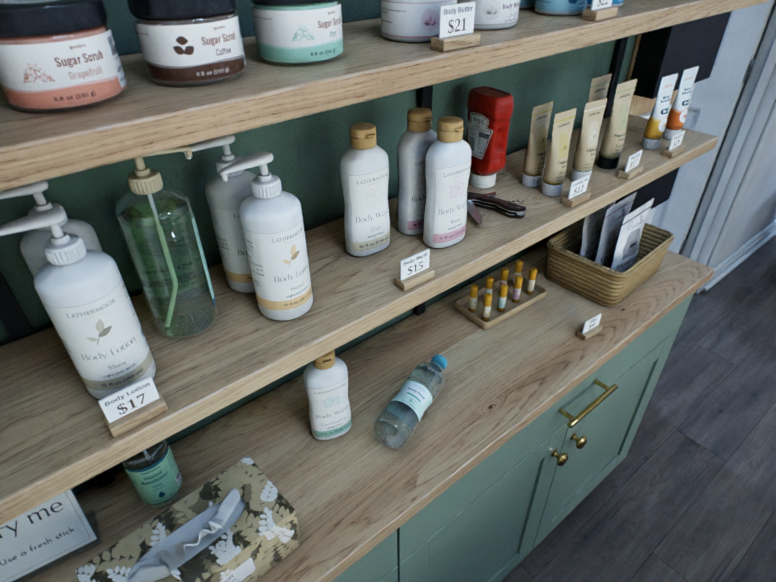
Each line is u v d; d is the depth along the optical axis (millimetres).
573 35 664
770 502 1705
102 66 402
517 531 1327
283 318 643
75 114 395
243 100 428
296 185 806
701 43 1278
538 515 1357
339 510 777
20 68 376
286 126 749
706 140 1133
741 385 2124
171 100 422
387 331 1107
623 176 977
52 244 461
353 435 888
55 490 483
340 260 762
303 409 936
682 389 2111
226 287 710
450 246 789
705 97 2205
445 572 1108
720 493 1734
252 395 954
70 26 374
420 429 896
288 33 489
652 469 1812
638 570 1536
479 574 1284
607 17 706
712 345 2320
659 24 783
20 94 388
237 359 595
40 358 601
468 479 927
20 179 354
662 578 1516
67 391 558
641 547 1591
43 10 360
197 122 412
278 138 749
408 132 739
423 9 569
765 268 2808
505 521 1219
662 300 1181
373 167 693
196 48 435
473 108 889
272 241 578
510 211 852
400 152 743
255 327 640
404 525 841
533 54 631
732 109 2163
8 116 393
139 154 396
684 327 2423
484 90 884
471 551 1158
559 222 865
